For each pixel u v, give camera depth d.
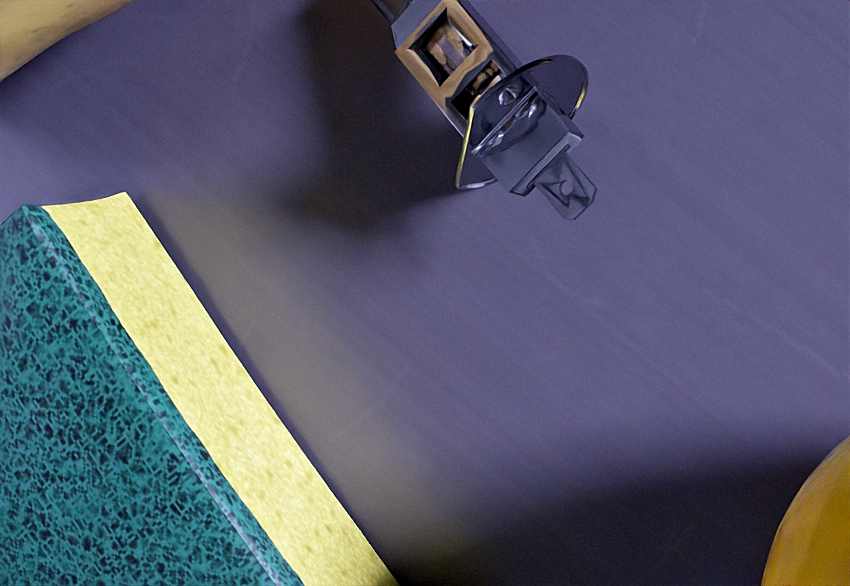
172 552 0.163
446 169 0.178
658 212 0.176
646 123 0.173
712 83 0.171
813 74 0.169
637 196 0.176
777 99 0.171
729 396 0.181
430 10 0.163
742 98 0.171
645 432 0.184
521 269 0.180
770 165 0.173
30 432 0.160
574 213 0.161
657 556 0.188
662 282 0.178
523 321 0.182
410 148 0.178
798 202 0.174
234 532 0.162
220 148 0.181
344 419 0.189
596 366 0.182
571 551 0.190
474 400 0.186
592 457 0.186
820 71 0.169
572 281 0.180
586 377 0.183
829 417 0.181
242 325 0.187
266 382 0.189
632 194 0.176
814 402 0.180
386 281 0.183
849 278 0.176
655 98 0.172
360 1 0.173
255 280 0.185
